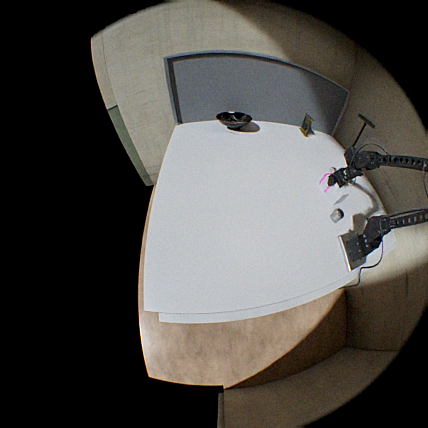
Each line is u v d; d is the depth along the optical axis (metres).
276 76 0.539
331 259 0.386
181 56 0.394
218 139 0.720
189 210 0.486
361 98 0.380
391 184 0.425
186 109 0.763
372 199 0.536
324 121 0.805
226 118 0.792
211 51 0.382
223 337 0.826
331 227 0.448
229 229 0.450
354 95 0.435
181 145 0.698
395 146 0.278
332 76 0.418
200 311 0.328
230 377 0.614
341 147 0.818
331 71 0.376
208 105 0.758
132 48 0.237
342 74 0.342
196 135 0.752
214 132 0.767
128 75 0.446
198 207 0.492
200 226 0.456
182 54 0.375
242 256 0.407
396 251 0.385
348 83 0.392
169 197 0.516
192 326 0.870
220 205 0.495
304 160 0.647
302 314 0.877
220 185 0.541
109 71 0.330
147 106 0.745
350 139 0.747
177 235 0.440
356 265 0.346
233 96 0.706
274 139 0.741
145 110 0.771
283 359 0.673
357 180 0.609
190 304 0.337
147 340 0.764
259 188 0.535
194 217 0.472
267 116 0.849
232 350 0.764
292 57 0.398
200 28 0.226
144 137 0.995
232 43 0.366
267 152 0.662
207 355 0.739
